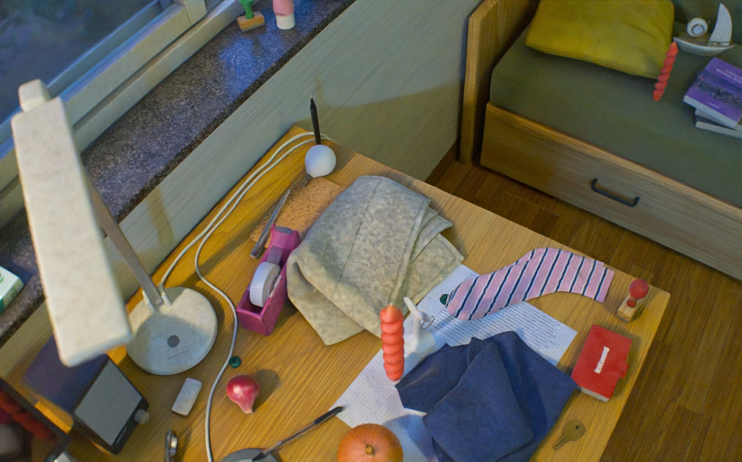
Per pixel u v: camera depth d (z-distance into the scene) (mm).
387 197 1030
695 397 1604
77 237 463
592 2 1734
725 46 1743
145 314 934
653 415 1584
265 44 1062
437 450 809
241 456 816
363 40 1303
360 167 1117
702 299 1778
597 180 1834
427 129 1820
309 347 918
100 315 426
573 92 1695
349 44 1263
